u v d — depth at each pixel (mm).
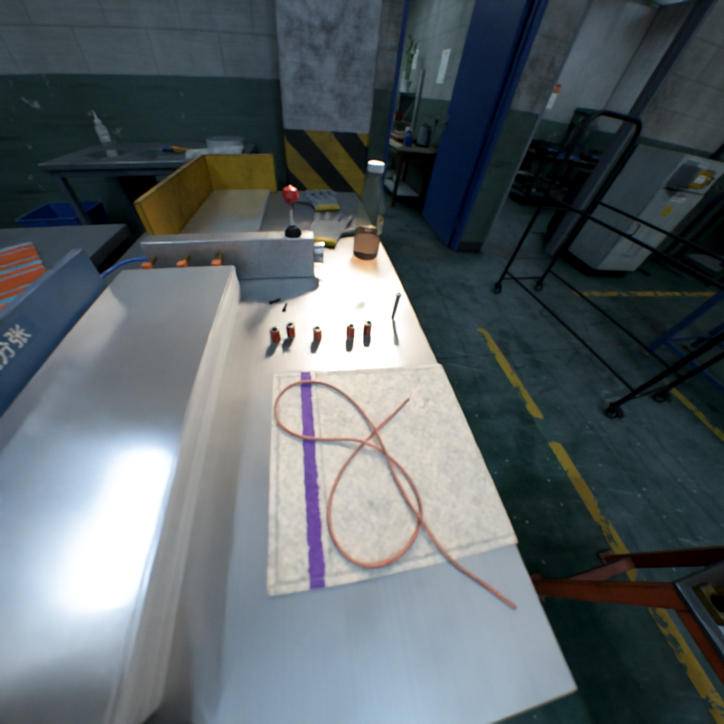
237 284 472
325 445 310
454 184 2417
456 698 176
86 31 1174
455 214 2440
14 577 155
